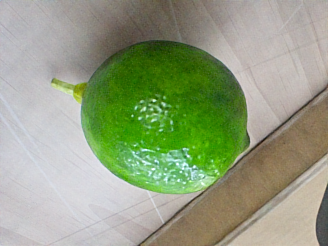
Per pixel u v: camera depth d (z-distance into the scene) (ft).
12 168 0.516
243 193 0.684
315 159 0.651
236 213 0.679
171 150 0.406
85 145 0.543
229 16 0.510
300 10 0.550
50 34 0.428
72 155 0.544
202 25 0.502
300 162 0.659
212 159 0.421
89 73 0.478
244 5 0.508
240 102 0.433
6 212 0.557
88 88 0.430
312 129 0.666
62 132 0.514
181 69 0.407
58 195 0.579
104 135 0.415
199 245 0.690
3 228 0.573
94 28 0.445
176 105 0.398
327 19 0.581
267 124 0.674
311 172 0.648
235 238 0.670
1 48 0.414
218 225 0.686
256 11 0.522
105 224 0.662
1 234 0.578
